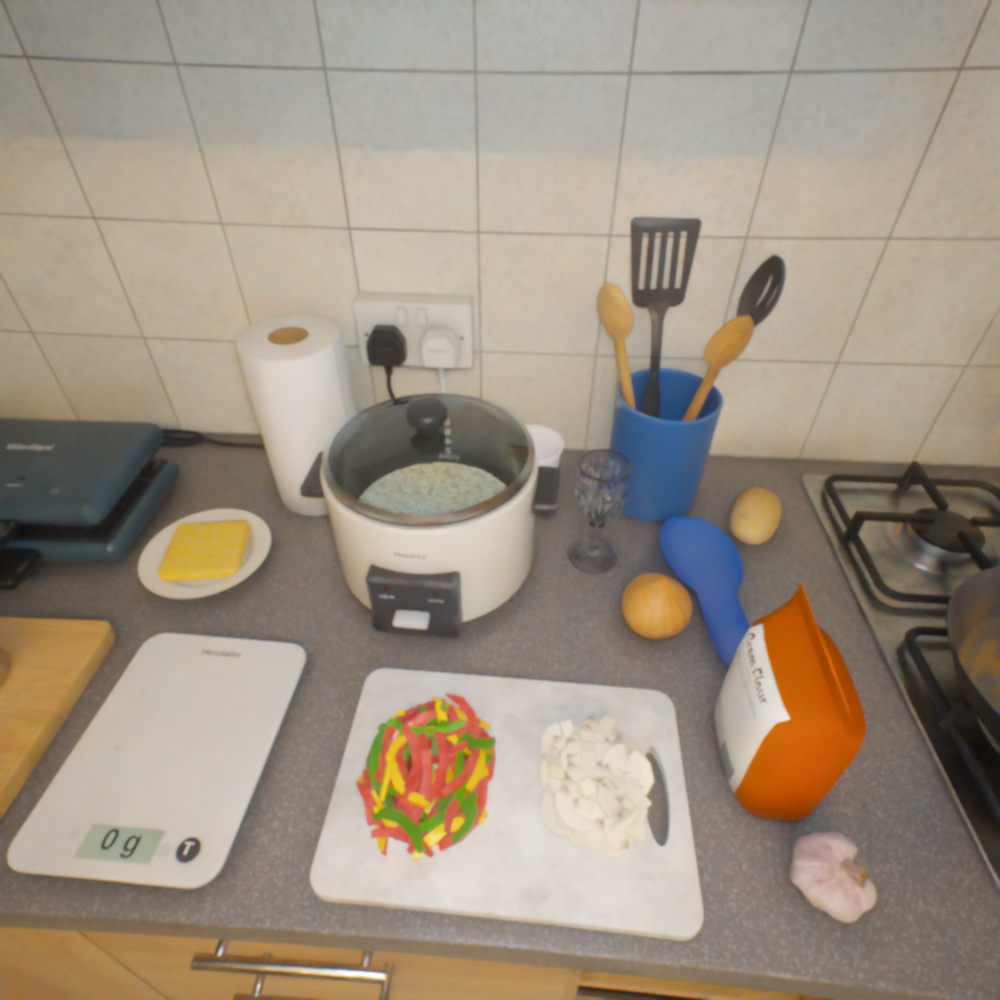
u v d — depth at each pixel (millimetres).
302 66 646
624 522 811
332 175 709
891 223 701
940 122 639
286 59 643
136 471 762
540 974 651
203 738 572
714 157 670
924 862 515
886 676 642
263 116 677
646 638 675
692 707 614
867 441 884
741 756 518
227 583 710
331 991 760
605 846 501
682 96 638
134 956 711
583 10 600
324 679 637
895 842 525
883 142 653
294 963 552
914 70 614
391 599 614
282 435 736
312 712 610
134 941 673
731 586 718
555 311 792
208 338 855
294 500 806
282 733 594
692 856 505
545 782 533
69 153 718
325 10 615
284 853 517
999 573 622
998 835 525
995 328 769
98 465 738
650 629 640
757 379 834
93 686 633
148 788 539
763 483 870
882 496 840
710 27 602
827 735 444
